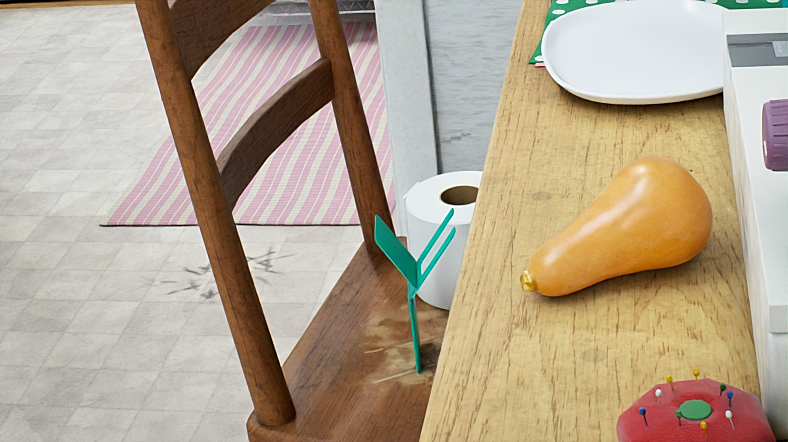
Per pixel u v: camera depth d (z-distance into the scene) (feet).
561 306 2.614
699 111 3.409
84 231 8.312
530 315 2.593
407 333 4.320
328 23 4.592
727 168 3.102
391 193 8.460
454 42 5.726
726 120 3.217
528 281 2.611
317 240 8.010
